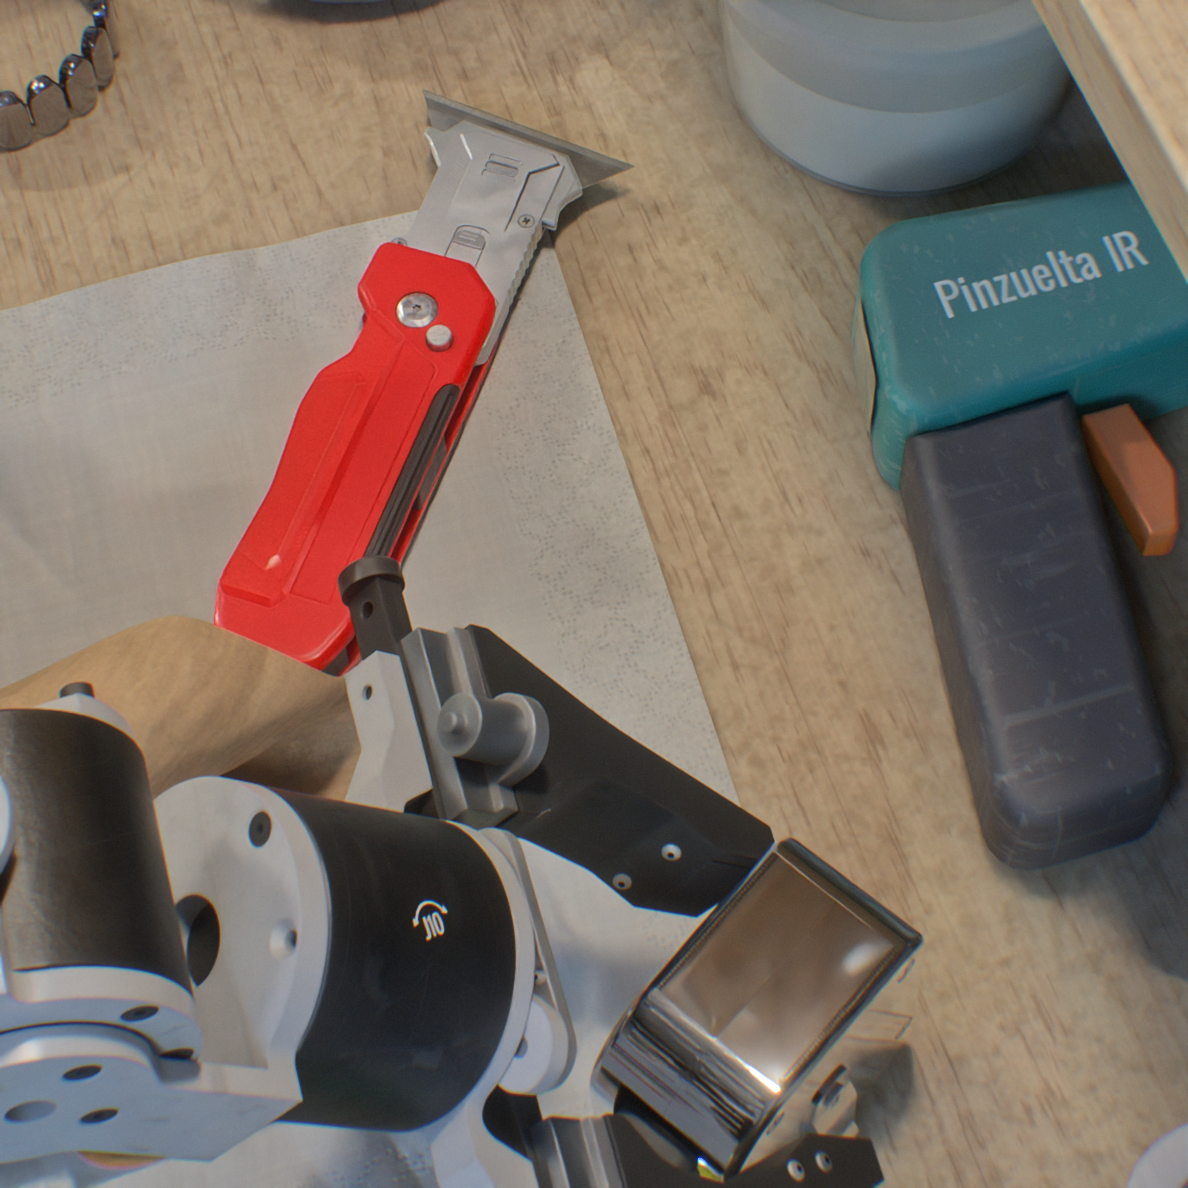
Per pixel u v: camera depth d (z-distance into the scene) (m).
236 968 0.495
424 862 0.516
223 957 0.498
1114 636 0.671
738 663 0.710
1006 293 0.713
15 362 0.763
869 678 0.707
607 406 0.751
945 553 0.684
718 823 0.614
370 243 0.779
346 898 0.496
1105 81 0.468
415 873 0.512
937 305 0.712
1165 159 0.453
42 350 0.764
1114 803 0.654
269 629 0.694
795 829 0.687
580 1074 0.655
